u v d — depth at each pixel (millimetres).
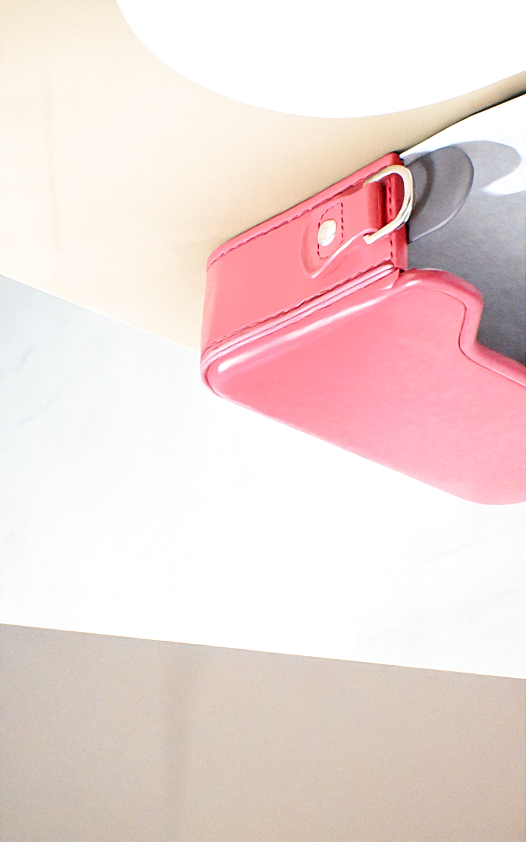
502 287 515
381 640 806
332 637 829
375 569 821
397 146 463
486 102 447
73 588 990
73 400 1043
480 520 782
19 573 1033
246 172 473
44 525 1028
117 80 440
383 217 458
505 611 757
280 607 861
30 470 1055
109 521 983
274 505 886
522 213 483
